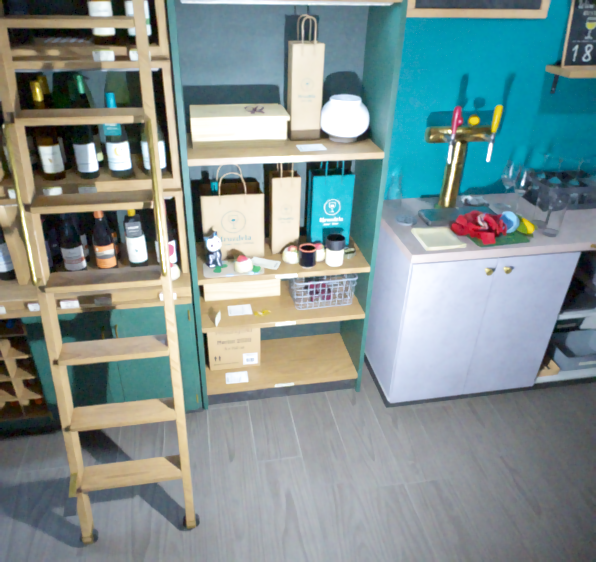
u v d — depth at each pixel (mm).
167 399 1826
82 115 1437
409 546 1936
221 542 1934
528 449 2341
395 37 1790
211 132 1943
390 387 2400
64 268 2143
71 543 1918
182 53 1989
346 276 2516
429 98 2270
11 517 2003
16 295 1963
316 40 2052
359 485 2160
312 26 2023
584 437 2409
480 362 2393
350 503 2086
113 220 2285
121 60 1675
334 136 2069
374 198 2128
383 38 1898
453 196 2352
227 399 2538
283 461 2256
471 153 2446
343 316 2362
